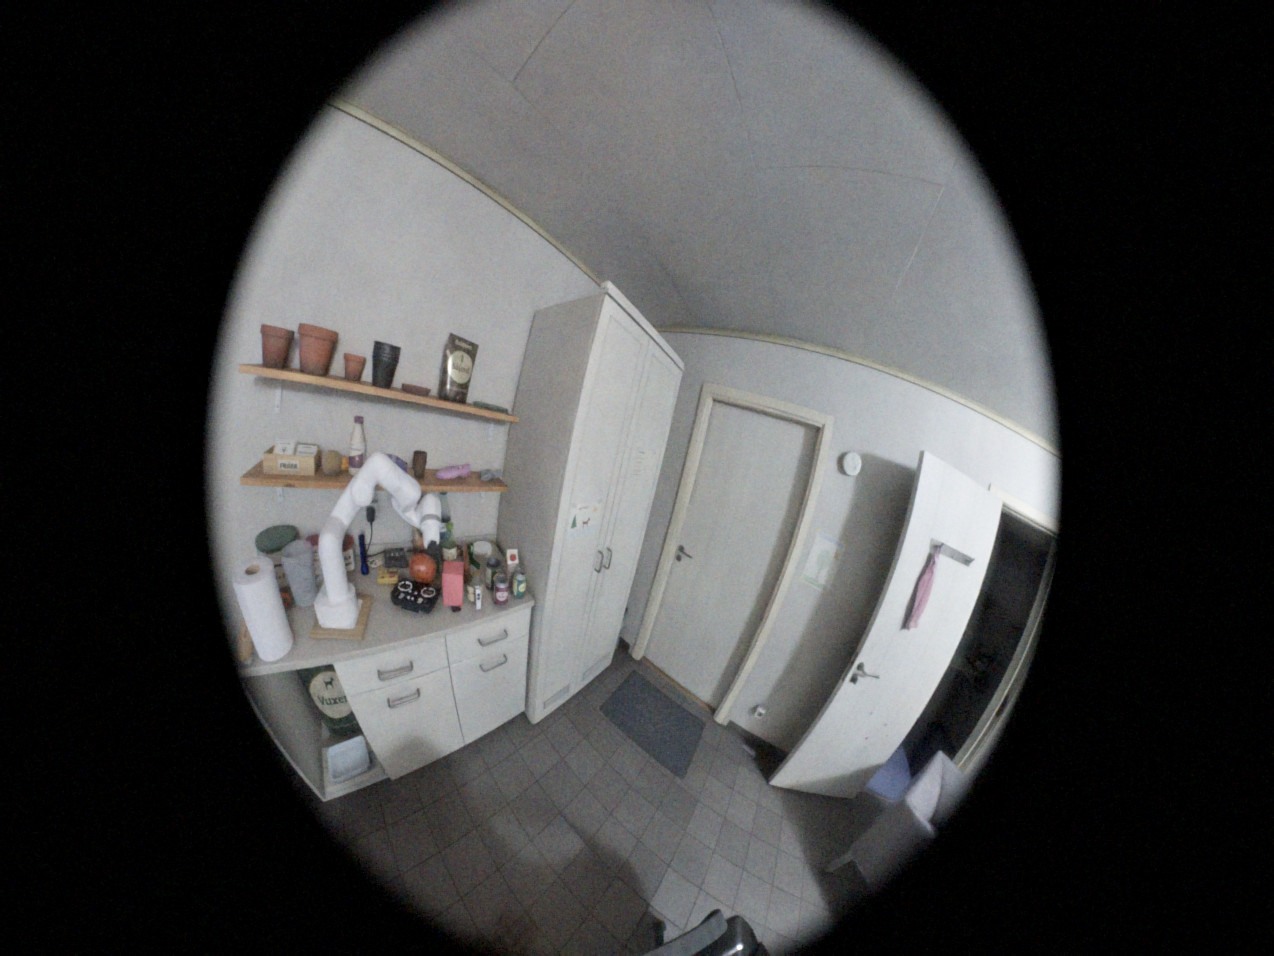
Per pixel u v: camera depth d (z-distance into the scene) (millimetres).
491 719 870
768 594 1372
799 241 625
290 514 356
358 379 509
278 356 218
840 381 1092
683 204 702
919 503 651
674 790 893
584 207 828
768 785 885
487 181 665
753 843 568
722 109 324
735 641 1472
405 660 504
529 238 962
